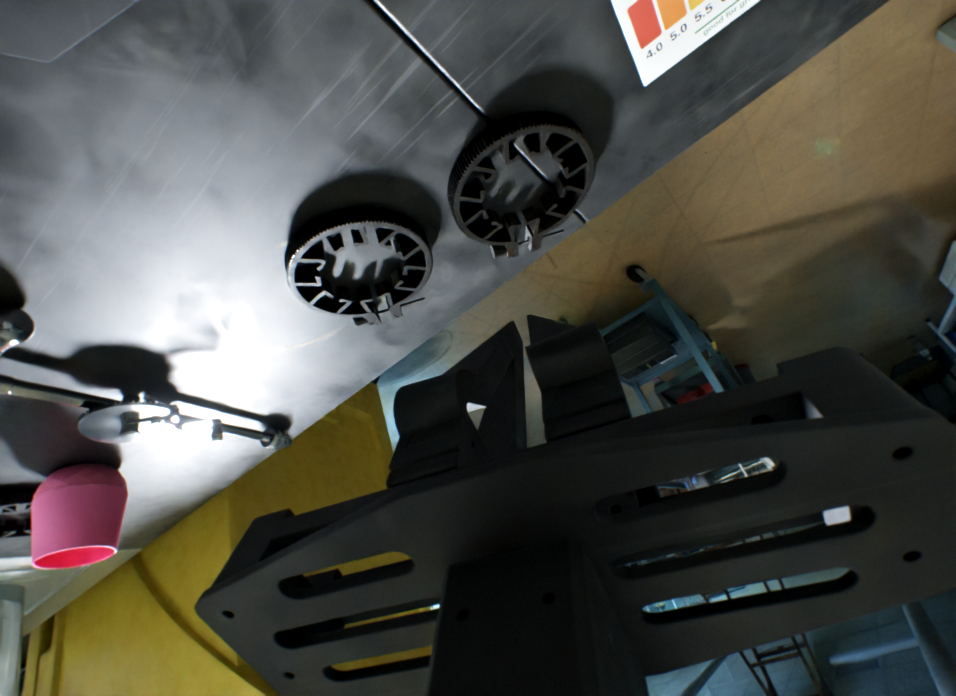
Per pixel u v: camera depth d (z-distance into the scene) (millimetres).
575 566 86
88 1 184
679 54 292
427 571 98
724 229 2170
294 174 282
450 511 90
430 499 89
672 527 87
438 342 2227
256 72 231
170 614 982
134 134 238
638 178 374
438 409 129
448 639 83
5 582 665
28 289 292
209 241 303
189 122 241
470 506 89
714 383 1847
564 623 77
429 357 2315
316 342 423
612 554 92
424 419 130
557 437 107
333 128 266
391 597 103
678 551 110
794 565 89
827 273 2924
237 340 389
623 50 280
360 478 1573
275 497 1206
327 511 119
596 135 326
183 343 372
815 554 88
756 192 2009
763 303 3008
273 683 122
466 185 327
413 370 2371
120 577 1067
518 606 83
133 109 229
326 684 120
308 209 305
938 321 4697
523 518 89
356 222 308
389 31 234
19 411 380
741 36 297
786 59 322
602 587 95
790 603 94
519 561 91
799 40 312
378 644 111
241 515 1063
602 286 2257
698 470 81
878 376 85
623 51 281
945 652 4499
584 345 120
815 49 322
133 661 969
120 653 990
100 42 204
